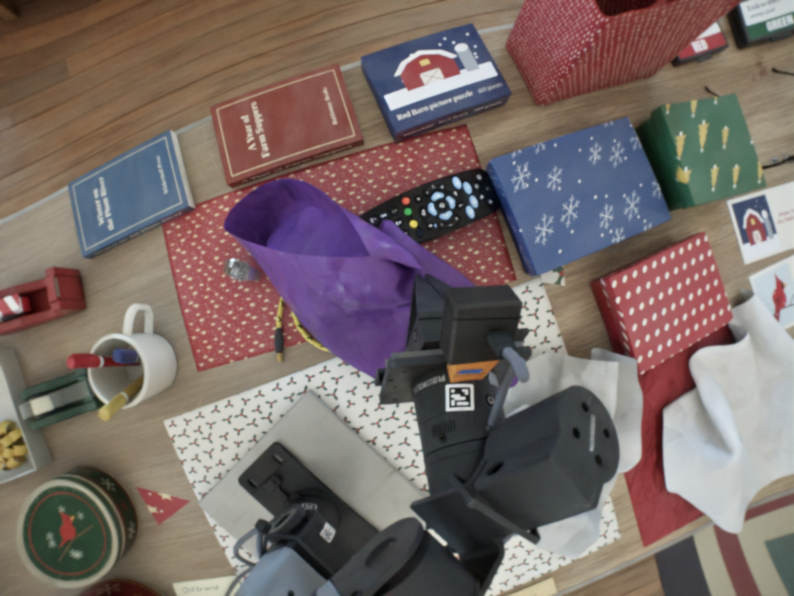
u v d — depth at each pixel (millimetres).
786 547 1284
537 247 524
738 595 1279
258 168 560
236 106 562
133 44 1344
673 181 526
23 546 500
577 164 528
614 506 567
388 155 582
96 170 560
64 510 502
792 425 537
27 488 566
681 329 506
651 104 586
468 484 261
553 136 584
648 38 432
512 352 266
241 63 1340
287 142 561
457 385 323
